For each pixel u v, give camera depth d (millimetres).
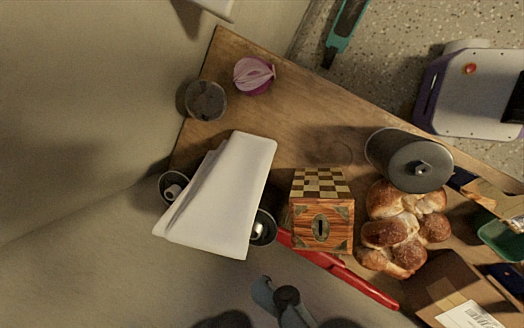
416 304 380
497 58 716
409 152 252
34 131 210
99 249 284
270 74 348
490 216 338
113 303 241
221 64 406
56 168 252
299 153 418
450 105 785
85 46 212
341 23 943
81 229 296
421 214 342
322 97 379
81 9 194
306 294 379
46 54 187
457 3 885
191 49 365
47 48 186
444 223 328
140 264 292
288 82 386
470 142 1012
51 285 230
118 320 230
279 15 675
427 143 245
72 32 196
